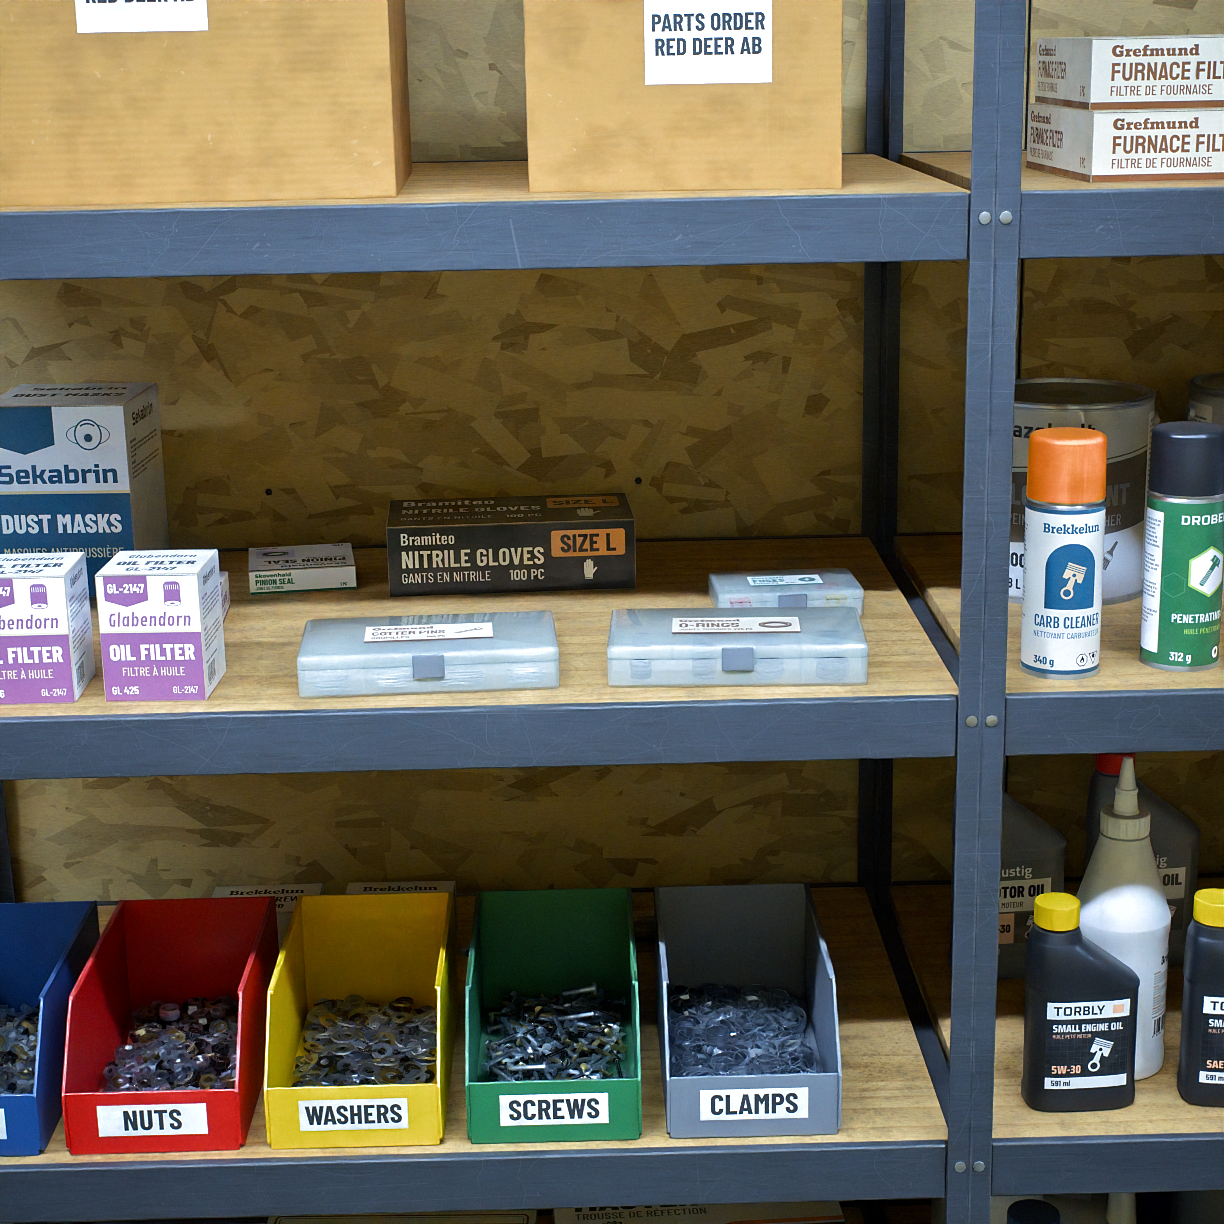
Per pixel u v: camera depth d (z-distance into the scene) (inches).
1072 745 68.51
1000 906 83.81
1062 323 89.42
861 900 92.72
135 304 88.46
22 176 66.11
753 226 64.03
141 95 65.68
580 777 94.22
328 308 88.66
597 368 89.53
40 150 65.94
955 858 69.32
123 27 65.12
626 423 90.16
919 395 90.09
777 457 90.66
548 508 83.71
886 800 93.78
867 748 68.40
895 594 80.80
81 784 93.85
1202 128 66.92
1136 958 74.96
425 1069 76.32
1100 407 76.62
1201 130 66.94
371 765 68.22
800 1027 79.45
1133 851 74.73
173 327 88.74
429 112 86.68
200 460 90.21
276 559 84.07
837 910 91.71
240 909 81.63
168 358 89.07
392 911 81.77
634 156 67.35
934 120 87.16
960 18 86.13
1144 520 79.22
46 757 67.94
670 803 94.62
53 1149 73.07
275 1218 94.15
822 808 94.82
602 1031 78.76
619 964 82.53
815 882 95.73
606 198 64.87
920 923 90.20
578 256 64.16
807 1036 80.02
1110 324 89.47
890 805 93.84
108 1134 72.44
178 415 89.70
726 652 69.19
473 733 68.01
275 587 82.50
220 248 63.89
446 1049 75.82
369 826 94.63
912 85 86.78
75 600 69.73
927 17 86.10
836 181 67.03
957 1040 71.00
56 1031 74.95
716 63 66.38
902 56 85.56
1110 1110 74.31
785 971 82.74
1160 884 75.41
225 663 72.40
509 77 86.39
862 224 64.08
